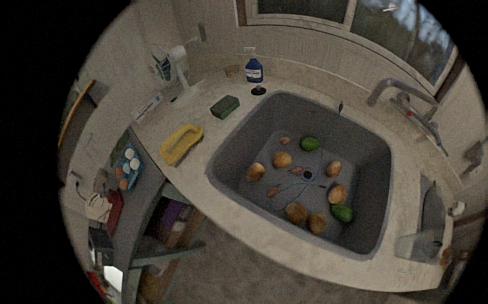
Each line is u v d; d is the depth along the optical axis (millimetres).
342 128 460
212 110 383
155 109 472
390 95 315
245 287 816
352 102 435
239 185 532
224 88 491
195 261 888
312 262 234
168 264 622
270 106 489
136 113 389
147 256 333
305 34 297
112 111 294
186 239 749
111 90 223
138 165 301
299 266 231
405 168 331
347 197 509
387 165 356
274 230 267
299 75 460
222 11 266
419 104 243
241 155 464
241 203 291
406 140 381
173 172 322
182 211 735
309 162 579
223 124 395
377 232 261
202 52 531
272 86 488
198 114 422
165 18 214
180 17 271
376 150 430
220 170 379
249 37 386
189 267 850
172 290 676
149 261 336
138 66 314
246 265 915
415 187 298
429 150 308
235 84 502
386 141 377
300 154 597
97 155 262
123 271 138
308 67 408
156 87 527
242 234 262
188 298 672
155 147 363
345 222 425
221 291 775
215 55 515
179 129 285
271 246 252
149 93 459
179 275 788
